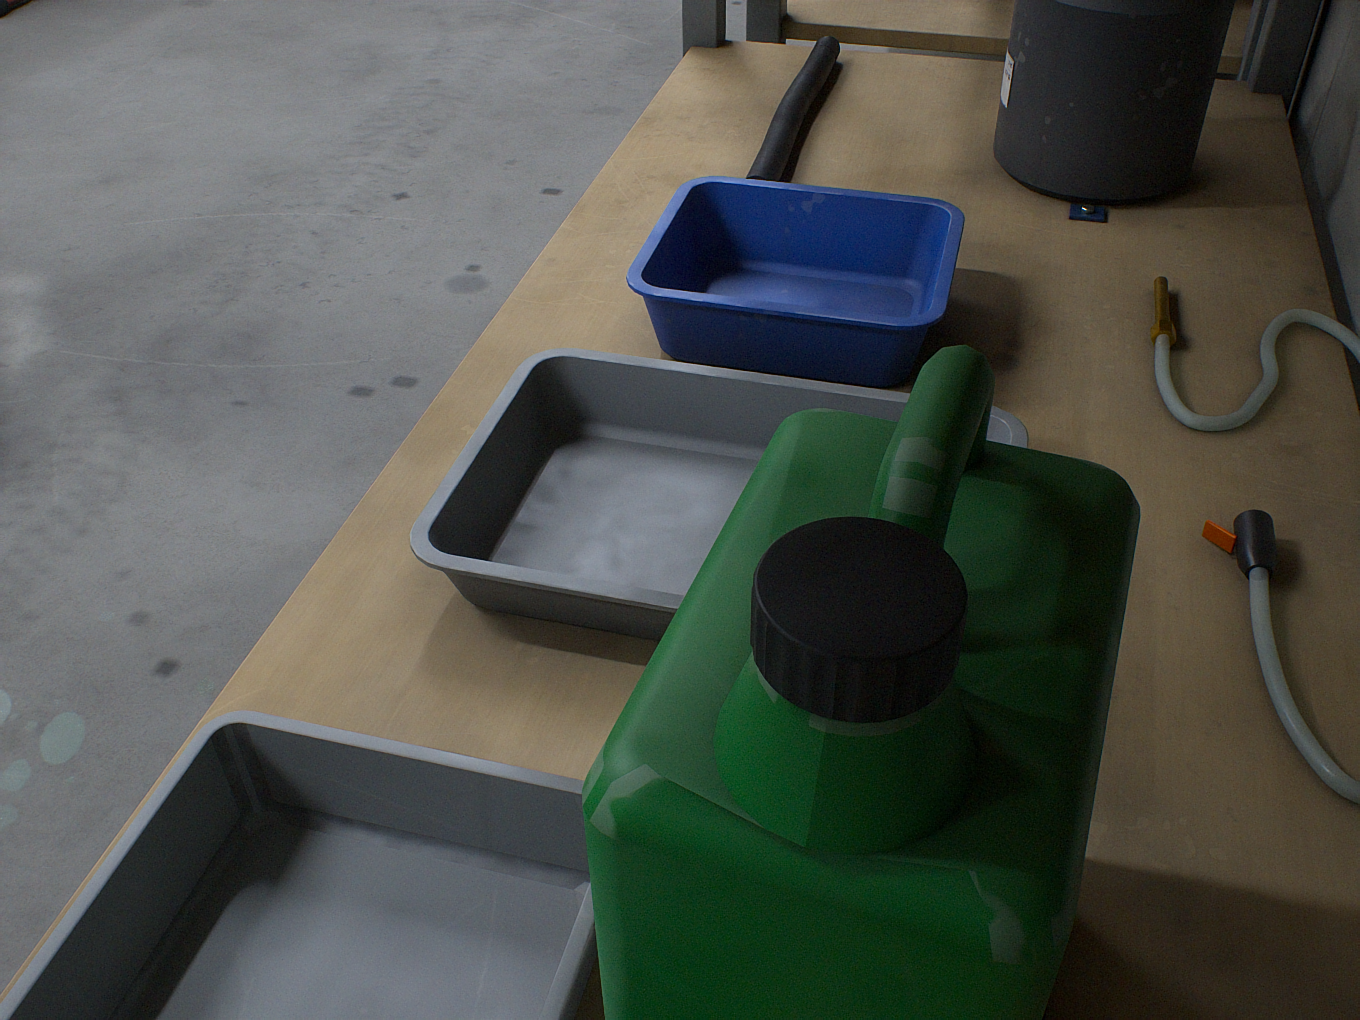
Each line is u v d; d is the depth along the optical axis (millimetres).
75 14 2244
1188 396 842
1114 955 530
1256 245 1001
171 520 1162
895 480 335
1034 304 936
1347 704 634
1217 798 591
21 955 823
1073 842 300
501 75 1995
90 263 1539
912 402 360
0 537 1146
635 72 1998
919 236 935
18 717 980
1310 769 603
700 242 968
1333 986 518
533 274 980
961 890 289
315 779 567
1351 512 748
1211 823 580
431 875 560
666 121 1203
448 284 1489
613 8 2233
